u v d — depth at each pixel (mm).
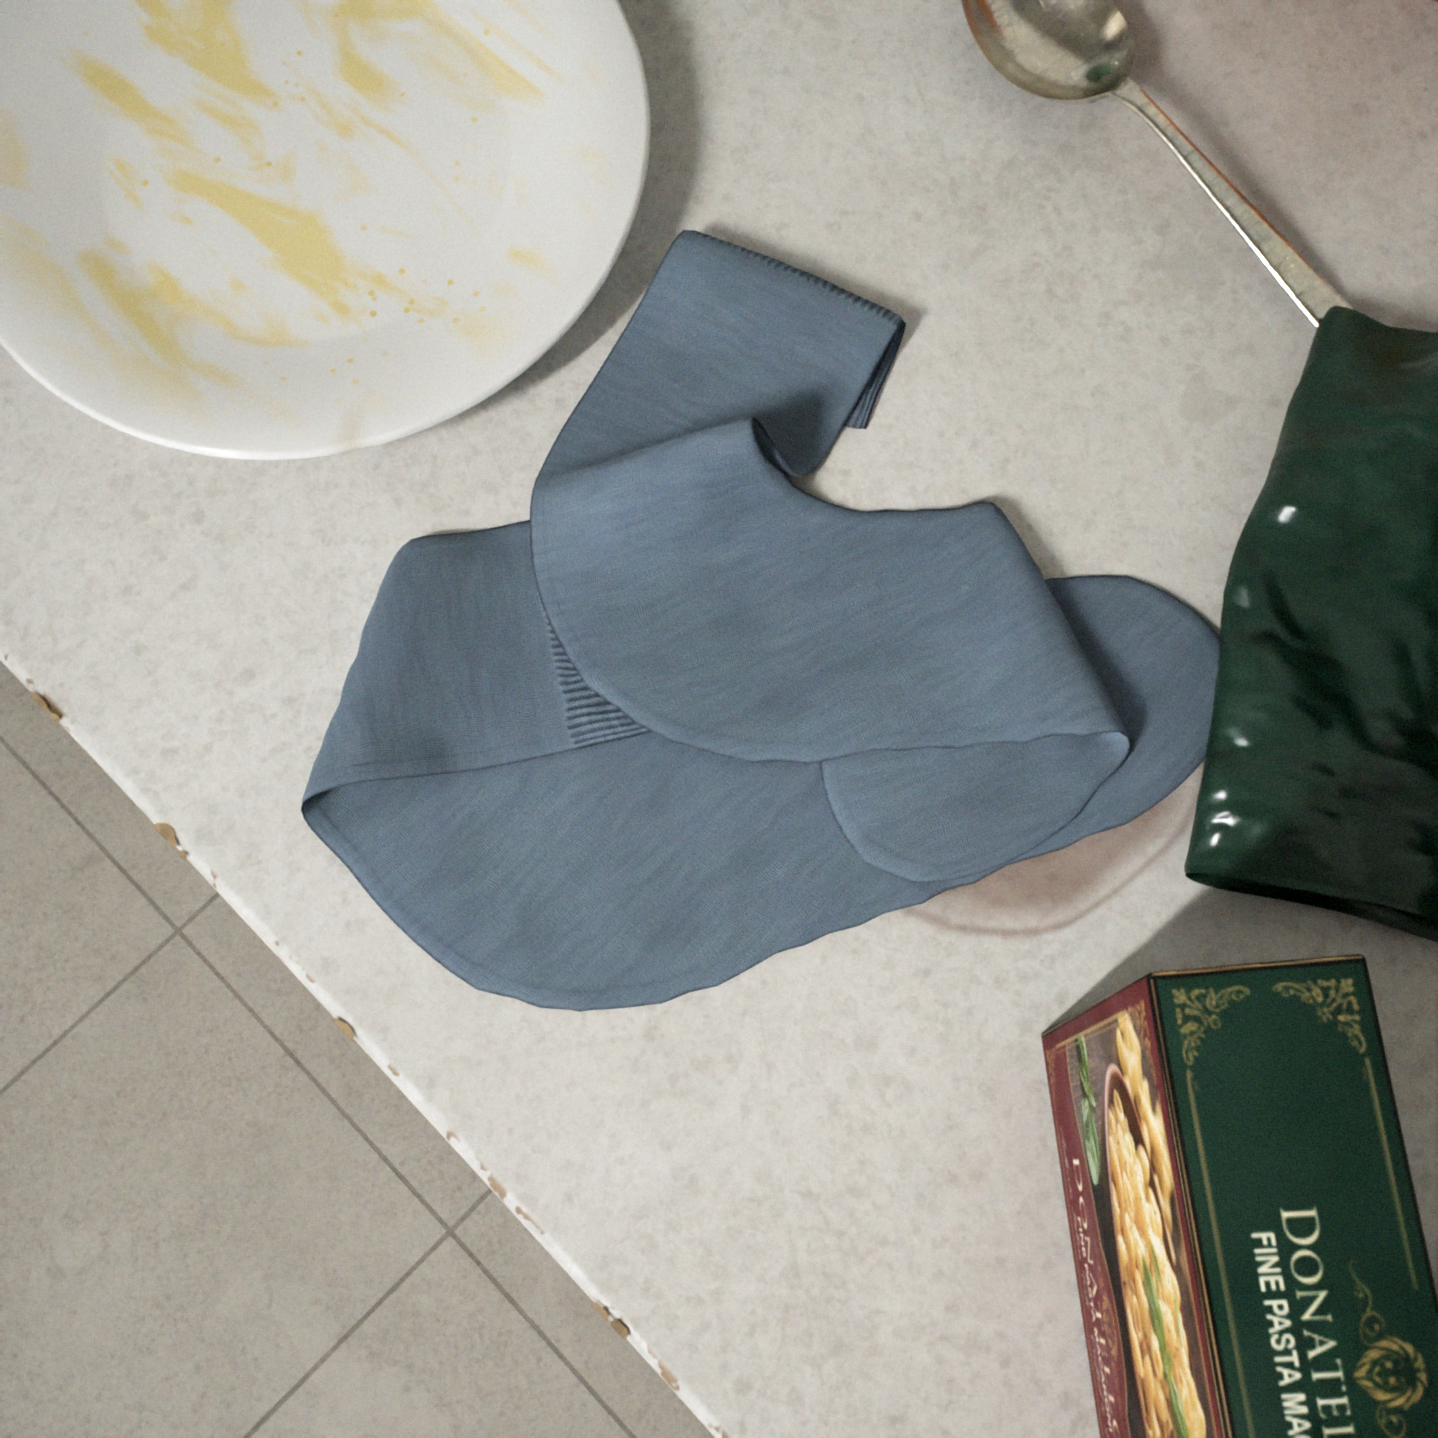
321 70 471
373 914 410
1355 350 425
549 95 459
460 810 414
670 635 423
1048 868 407
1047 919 403
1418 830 390
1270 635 402
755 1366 377
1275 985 269
